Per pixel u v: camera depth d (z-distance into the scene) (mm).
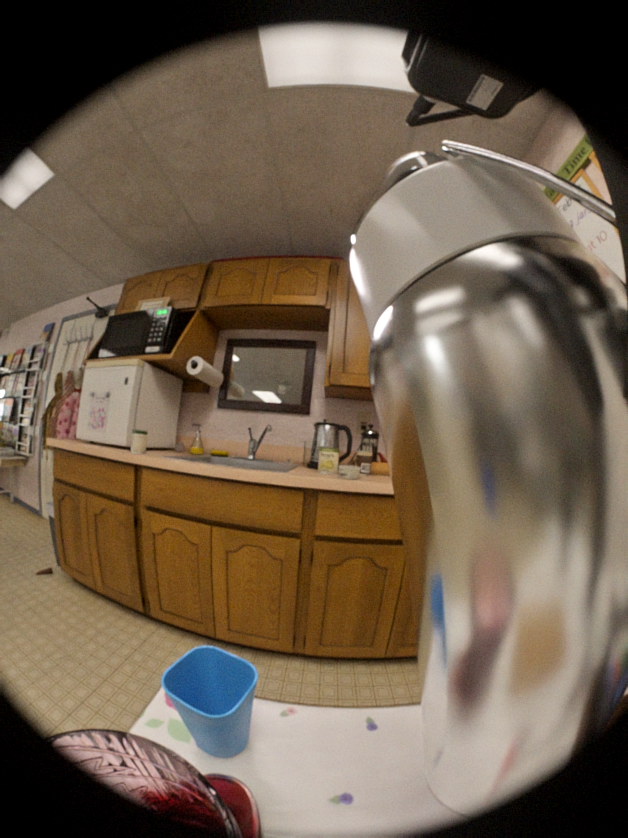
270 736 133
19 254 818
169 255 1413
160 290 1272
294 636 862
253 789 72
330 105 475
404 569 863
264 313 1341
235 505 896
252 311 1319
